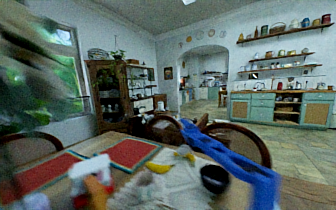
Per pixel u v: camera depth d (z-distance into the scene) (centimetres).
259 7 308.0
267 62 321.7
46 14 212.7
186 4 292.7
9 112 12.0
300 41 285.1
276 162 174.2
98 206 34.9
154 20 353.8
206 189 50.4
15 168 10.9
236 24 340.8
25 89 14.8
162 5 290.3
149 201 46.4
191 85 765.3
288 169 159.8
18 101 11.7
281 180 53.0
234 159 30.7
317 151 193.0
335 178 138.0
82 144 97.3
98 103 259.5
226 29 354.6
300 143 219.5
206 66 804.0
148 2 277.6
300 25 280.4
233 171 26.5
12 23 8.3
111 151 83.8
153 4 285.1
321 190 46.5
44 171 67.4
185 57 776.1
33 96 16.0
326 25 249.6
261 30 306.4
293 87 304.6
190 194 48.5
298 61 283.1
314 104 259.1
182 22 374.4
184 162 67.3
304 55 285.9
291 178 53.7
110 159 74.4
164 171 59.1
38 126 14.4
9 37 8.3
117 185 55.1
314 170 154.7
